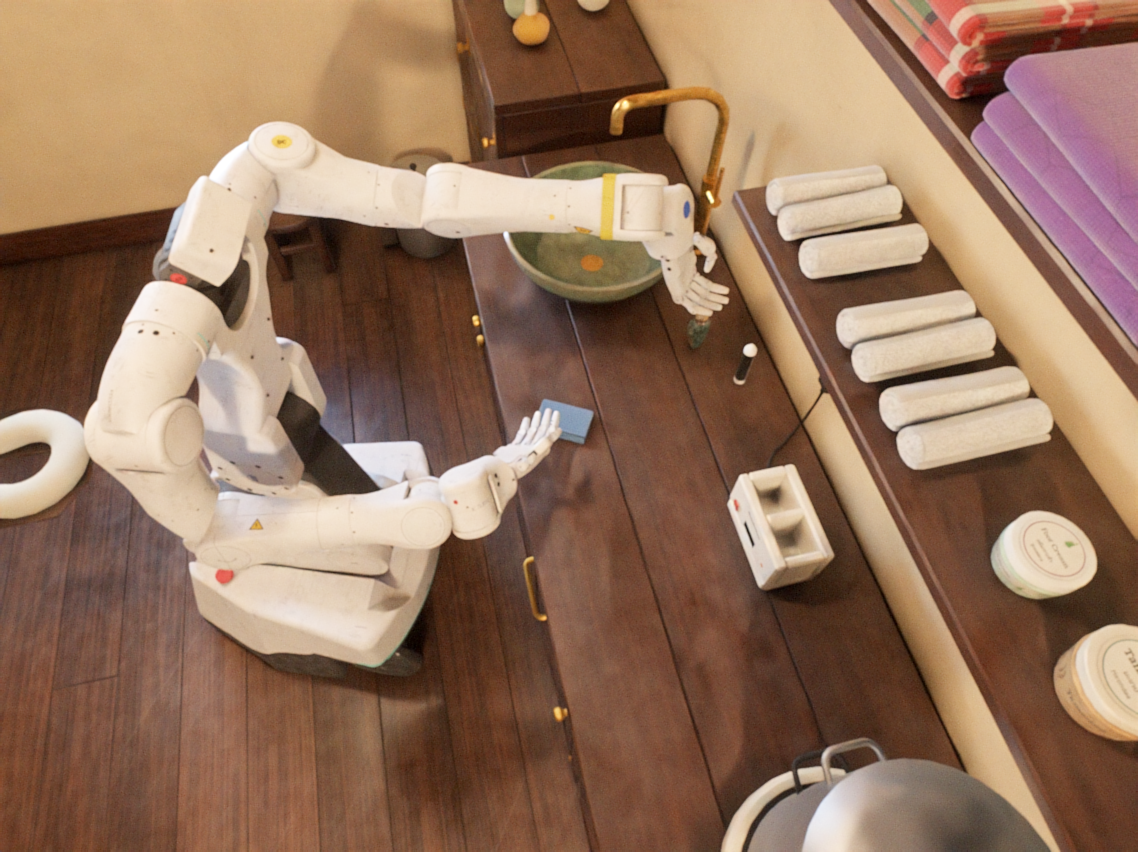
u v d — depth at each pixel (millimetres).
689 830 1025
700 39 1545
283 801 1810
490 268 1589
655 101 1250
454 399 2435
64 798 1818
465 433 2365
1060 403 788
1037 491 749
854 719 1100
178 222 937
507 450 1242
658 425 1376
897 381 823
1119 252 442
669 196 1142
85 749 1877
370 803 1807
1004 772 1003
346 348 2554
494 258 1605
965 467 765
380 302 2660
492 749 1869
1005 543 678
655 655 1153
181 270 910
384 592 1735
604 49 1811
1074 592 693
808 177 938
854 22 659
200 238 880
